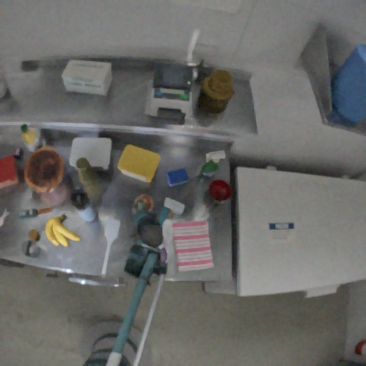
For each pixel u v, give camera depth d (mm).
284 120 1203
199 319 1913
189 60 892
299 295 2083
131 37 788
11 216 1160
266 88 1007
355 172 1702
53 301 1780
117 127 1310
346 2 551
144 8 677
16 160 1271
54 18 671
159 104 765
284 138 1354
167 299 1941
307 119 1177
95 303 1840
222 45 817
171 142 1405
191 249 1241
